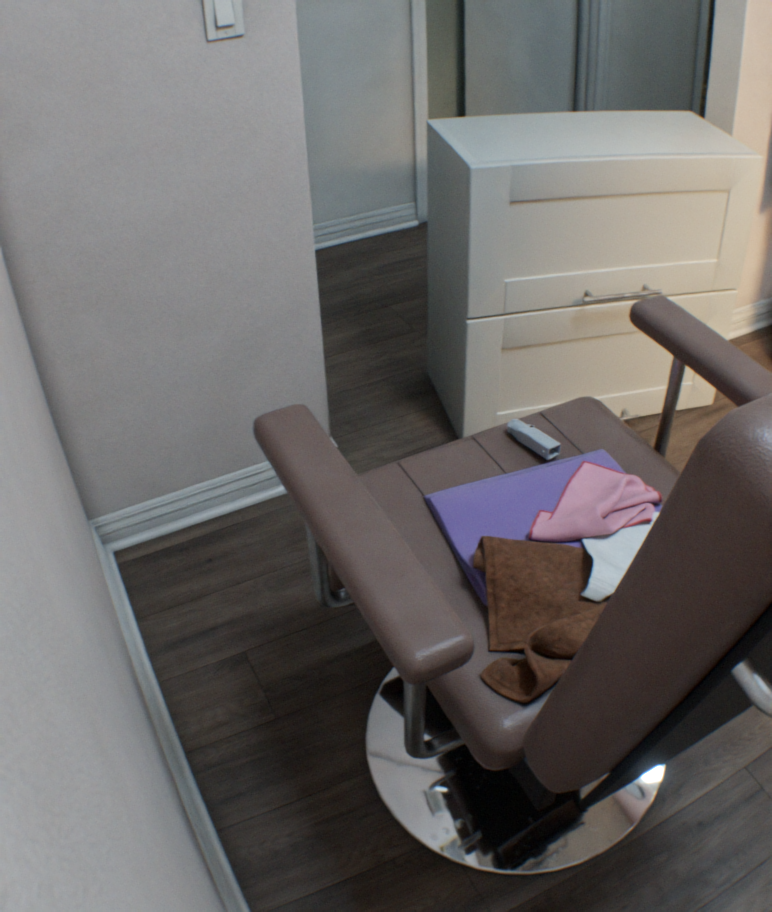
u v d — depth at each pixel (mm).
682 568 474
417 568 837
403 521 1147
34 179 1349
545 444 1211
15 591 414
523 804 1333
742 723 1444
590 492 1144
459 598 1037
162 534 1934
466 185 1687
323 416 1977
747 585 443
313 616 1731
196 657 1658
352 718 1532
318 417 1972
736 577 440
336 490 930
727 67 1917
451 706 949
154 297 1602
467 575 1064
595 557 985
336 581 1523
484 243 1759
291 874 1287
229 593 1789
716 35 1901
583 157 1676
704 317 2007
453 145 1743
